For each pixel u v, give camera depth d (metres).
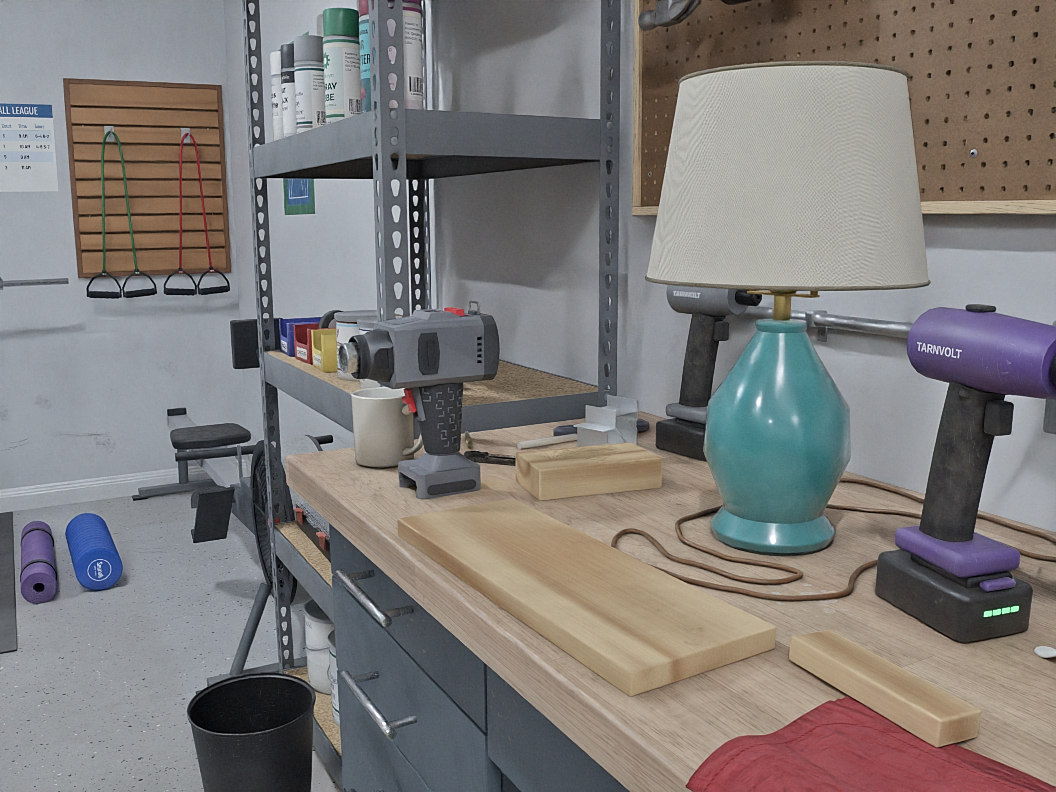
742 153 0.804
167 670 2.575
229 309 4.342
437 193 2.275
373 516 1.043
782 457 0.879
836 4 1.129
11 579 3.209
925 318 0.752
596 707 0.632
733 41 1.294
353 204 2.818
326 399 1.721
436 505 1.082
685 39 1.382
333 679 2.029
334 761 1.934
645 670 0.645
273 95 1.999
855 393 1.198
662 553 0.915
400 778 1.167
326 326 1.985
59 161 3.892
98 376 4.108
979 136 0.980
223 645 2.733
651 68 1.460
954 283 1.054
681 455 1.305
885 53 1.074
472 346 1.106
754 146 0.798
